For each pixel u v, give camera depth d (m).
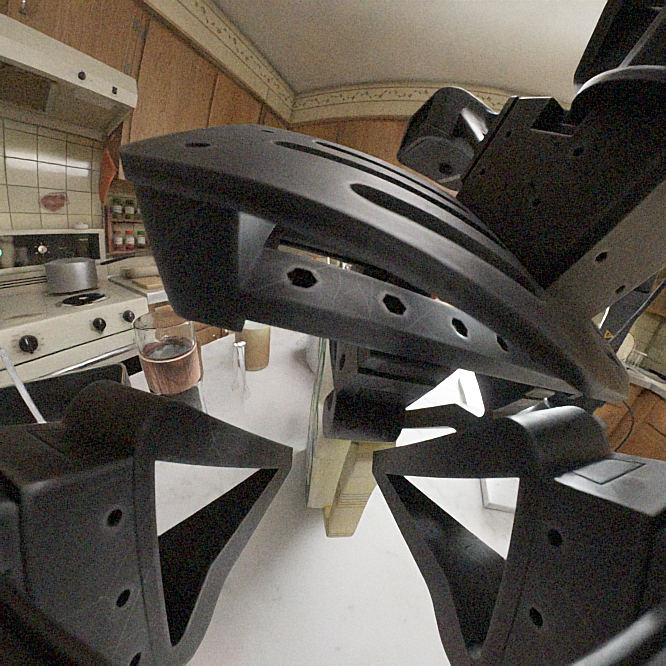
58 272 0.437
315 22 0.518
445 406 0.080
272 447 0.063
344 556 0.152
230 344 0.536
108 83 0.273
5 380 0.223
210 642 0.067
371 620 0.098
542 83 0.514
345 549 0.159
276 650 0.073
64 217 0.502
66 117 0.329
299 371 0.475
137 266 0.857
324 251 0.050
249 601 0.101
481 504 0.206
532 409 0.321
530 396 0.052
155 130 0.541
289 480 0.229
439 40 0.515
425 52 0.605
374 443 0.089
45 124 0.293
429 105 0.062
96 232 0.627
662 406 0.481
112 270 0.786
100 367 0.176
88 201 0.570
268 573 0.127
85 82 0.226
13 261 0.355
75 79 0.203
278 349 0.557
